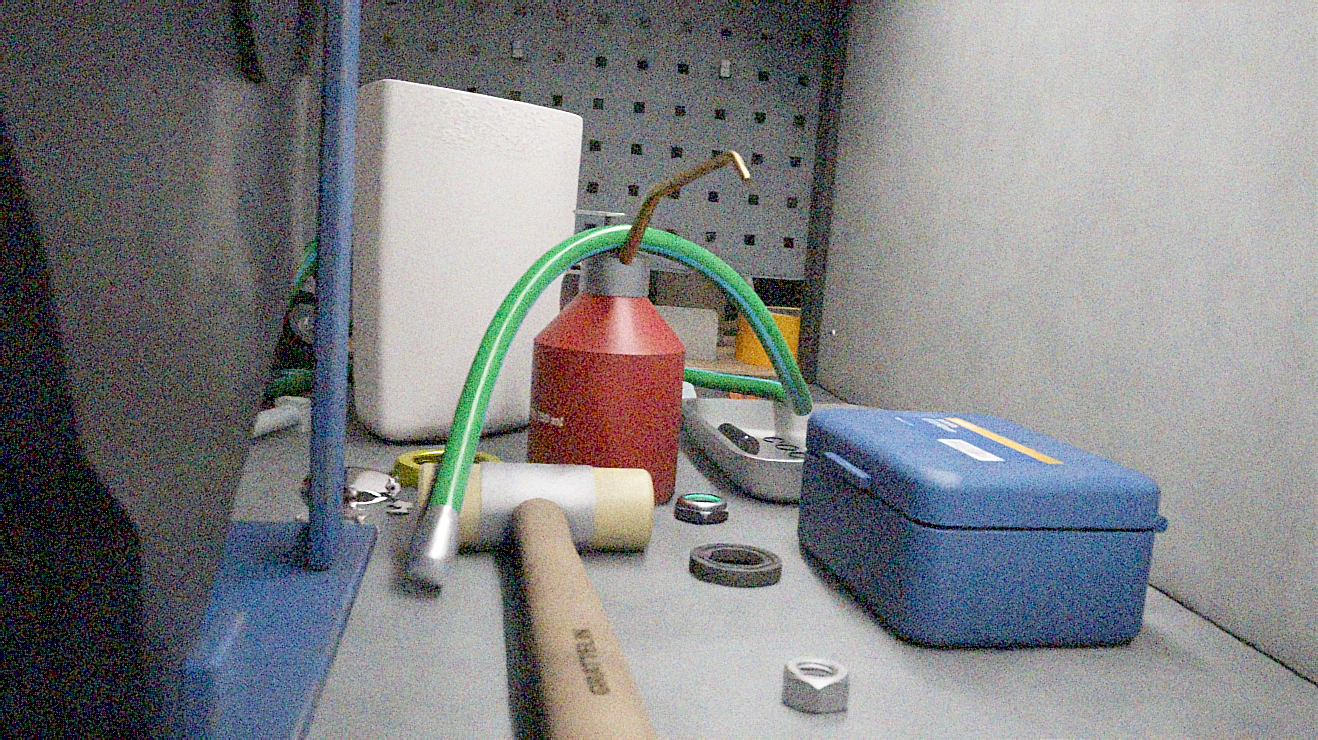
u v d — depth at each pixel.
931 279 0.744
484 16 1.019
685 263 0.565
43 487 0.204
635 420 0.538
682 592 0.433
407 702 0.322
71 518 0.219
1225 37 0.449
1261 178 0.423
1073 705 0.354
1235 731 0.342
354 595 0.390
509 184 0.647
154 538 0.236
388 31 1.010
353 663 0.346
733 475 0.597
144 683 0.234
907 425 0.468
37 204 0.167
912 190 0.787
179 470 0.253
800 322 1.028
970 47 0.700
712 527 0.525
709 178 1.069
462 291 0.637
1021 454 0.424
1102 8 0.544
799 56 1.063
